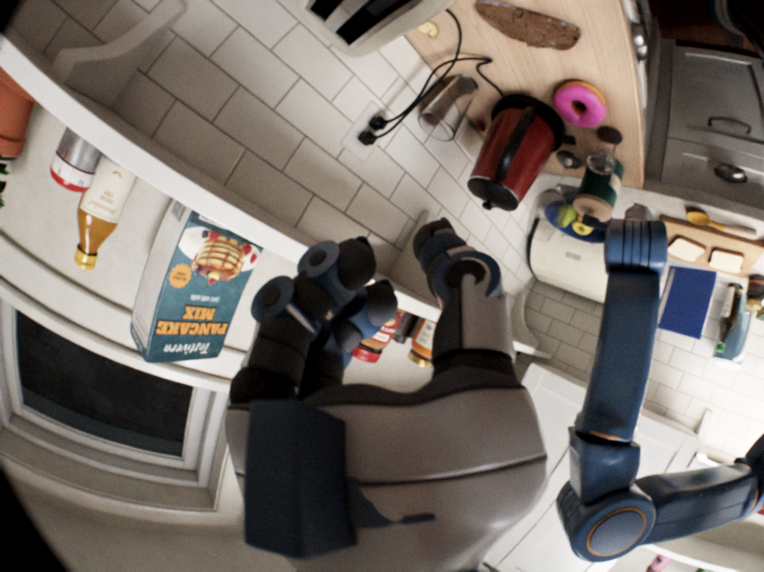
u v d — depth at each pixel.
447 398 0.063
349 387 0.070
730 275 0.594
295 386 0.087
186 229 0.214
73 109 0.059
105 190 0.159
